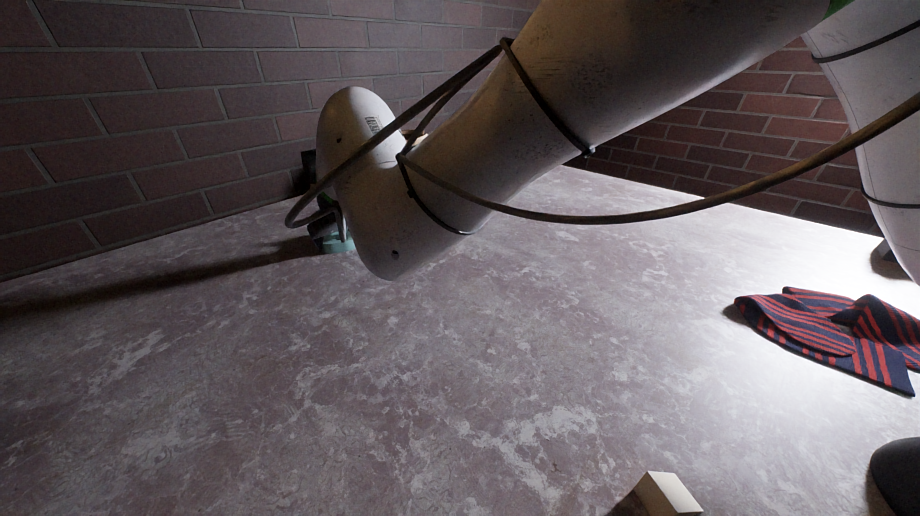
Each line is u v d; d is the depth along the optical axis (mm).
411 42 1069
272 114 848
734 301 515
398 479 308
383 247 315
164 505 290
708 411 365
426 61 1142
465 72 193
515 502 292
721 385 393
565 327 476
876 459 314
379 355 433
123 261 626
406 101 1145
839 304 504
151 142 697
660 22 151
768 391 386
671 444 335
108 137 647
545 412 364
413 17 1040
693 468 315
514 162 231
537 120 205
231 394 384
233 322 485
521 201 872
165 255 644
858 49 260
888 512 285
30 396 382
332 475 311
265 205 924
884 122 126
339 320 489
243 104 792
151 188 726
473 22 1233
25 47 538
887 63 255
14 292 546
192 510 287
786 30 150
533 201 872
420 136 980
